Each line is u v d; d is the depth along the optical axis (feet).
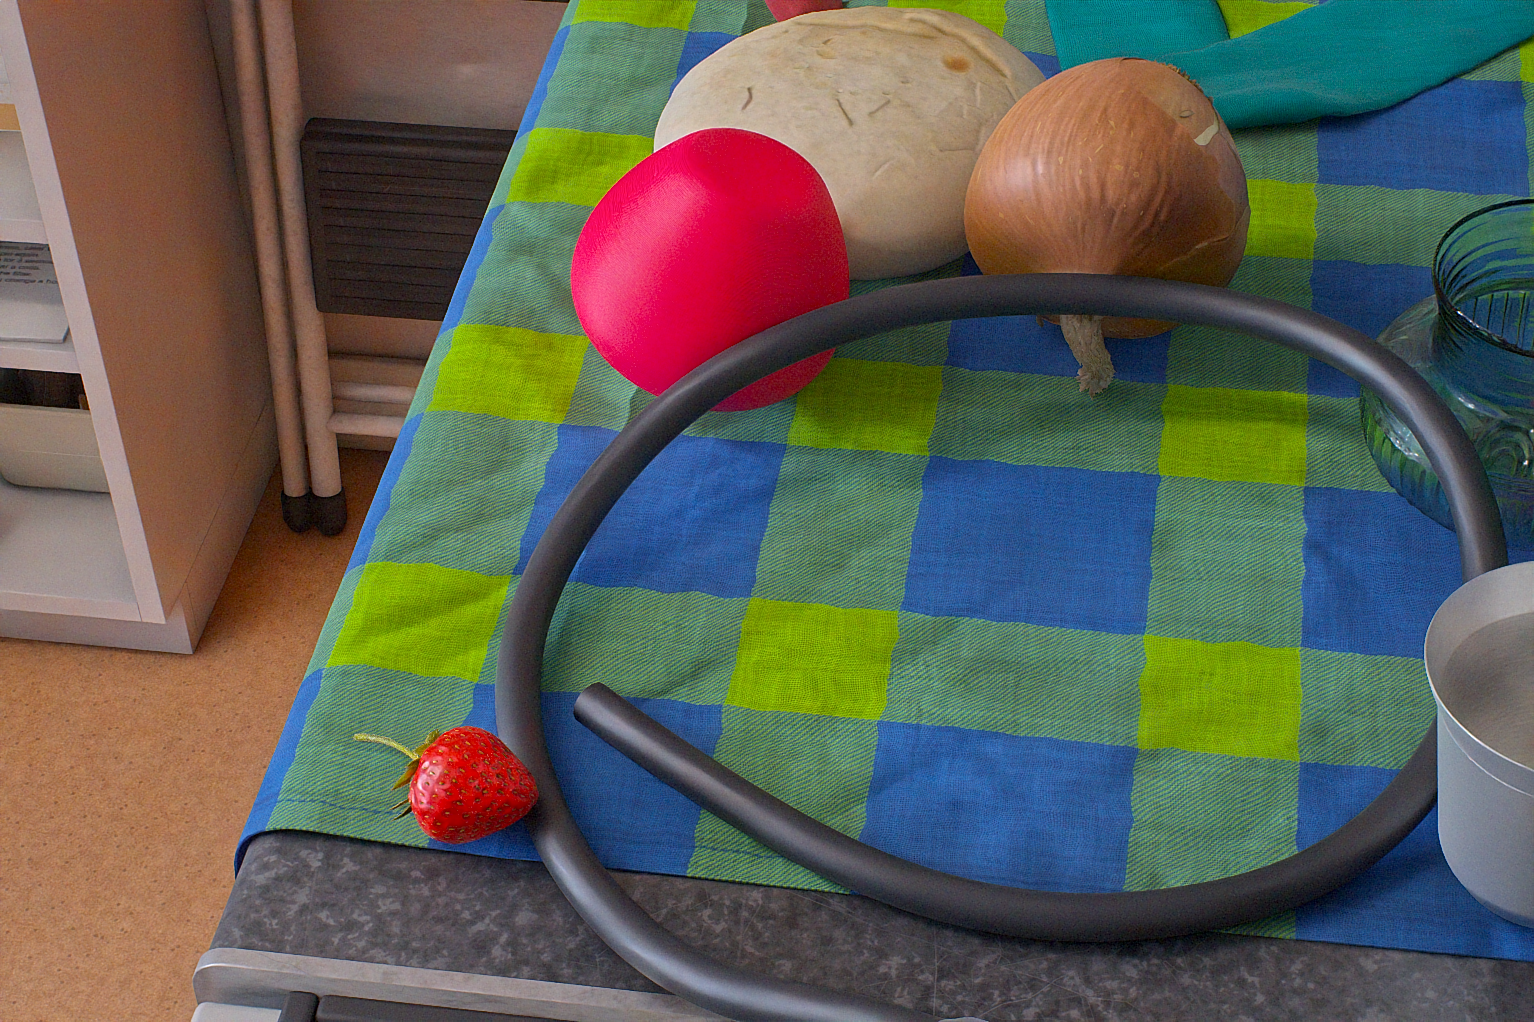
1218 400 2.653
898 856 2.243
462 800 2.200
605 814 2.285
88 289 5.879
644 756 2.295
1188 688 2.372
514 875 2.244
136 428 6.221
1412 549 2.492
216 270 6.656
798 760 2.324
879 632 2.431
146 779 6.418
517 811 2.214
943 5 3.187
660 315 2.517
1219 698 2.362
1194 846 2.241
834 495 2.566
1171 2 3.146
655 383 2.562
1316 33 3.104
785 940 2.186
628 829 2.273
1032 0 3.189
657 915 2.209
